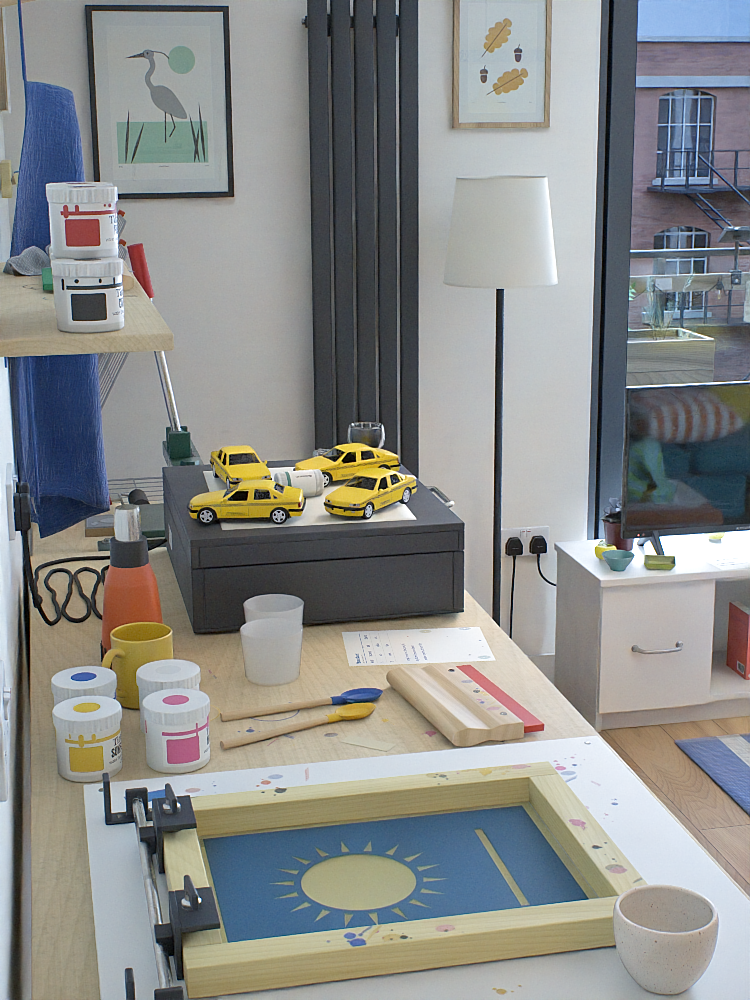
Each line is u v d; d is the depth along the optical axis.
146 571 2.114
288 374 4.177
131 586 2.100
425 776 1.680
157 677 1.904
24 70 2.823
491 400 4.319
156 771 1.822
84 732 1.773
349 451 2.579
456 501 4.368
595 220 4.302
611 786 1.729
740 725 4.251
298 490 2.369
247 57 3.957
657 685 4.195
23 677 2.577
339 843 1.590
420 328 4.226
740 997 1.315
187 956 1.325
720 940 1.406
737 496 4.307
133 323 1.809
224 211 4.037
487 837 1.601
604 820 1.646
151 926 1.390
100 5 3.827
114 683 1.902
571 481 4.430
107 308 1.730
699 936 1.286
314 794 1.638
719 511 4.306
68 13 3.839
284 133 4.022
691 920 1.356
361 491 2.370
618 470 4.503
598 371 4.411
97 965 1.406
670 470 4.244
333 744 1.895
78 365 2.992
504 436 4.353
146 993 1.328
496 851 1.570
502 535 4.414
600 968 1.361
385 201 4.041
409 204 4.057
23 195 2.874
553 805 1.607
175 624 2.348
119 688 2.012
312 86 3.931
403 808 1.654
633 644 4.150
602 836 1.538
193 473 2.673
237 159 4.012
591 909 1.397
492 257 3.864
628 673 4.167
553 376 4.342
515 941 1.369
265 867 1.541
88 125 3.913
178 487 2.573
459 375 4.282
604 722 4.223
